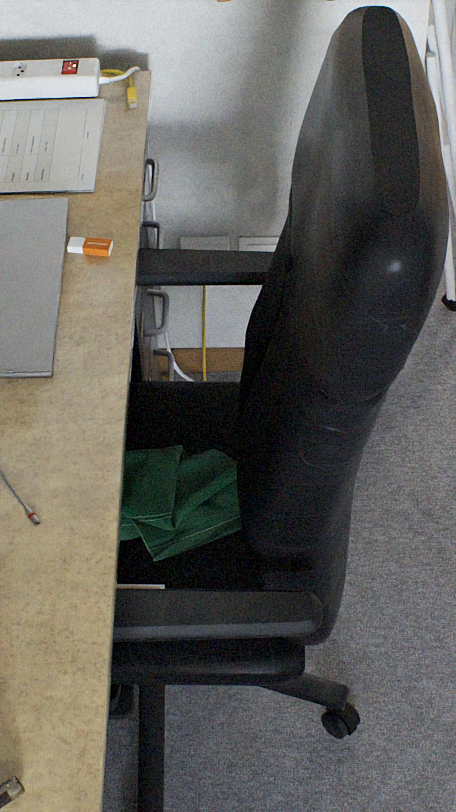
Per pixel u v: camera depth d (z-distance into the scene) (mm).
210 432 1948
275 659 1716
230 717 2159
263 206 2336
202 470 1883
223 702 2177
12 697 1362
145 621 1524
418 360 2649
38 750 1322
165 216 2354
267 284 1681
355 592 2307
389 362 1322
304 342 1376
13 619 1423
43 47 2086
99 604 1433
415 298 1255
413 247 1225
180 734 2141
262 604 1535
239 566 1796
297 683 2081
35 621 1420
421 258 1229
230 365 2625
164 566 1802
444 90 2328
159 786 1975
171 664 1719
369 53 1395
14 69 2003
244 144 2233
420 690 2181
